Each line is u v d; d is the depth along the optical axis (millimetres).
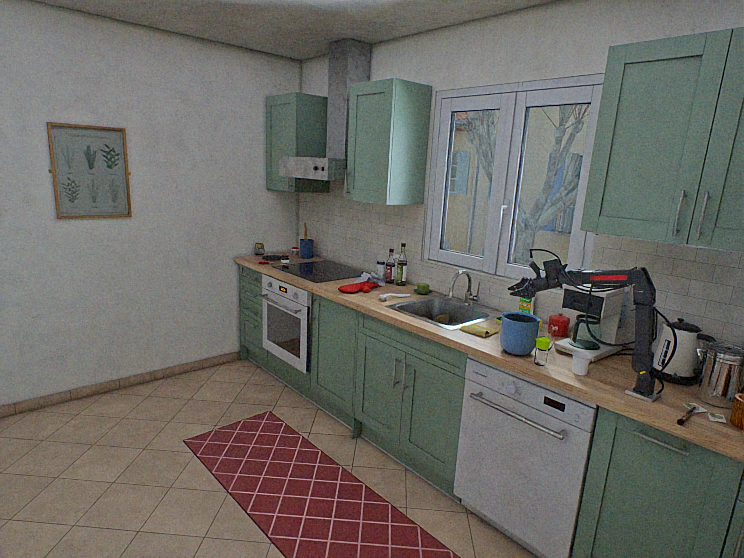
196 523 2232
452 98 2817
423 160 2998
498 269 2724
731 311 1908
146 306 3487
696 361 1853
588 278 1782
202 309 3782
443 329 2352
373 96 2849
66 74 2877
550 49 2337
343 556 2081
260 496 2427
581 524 1886
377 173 2906
